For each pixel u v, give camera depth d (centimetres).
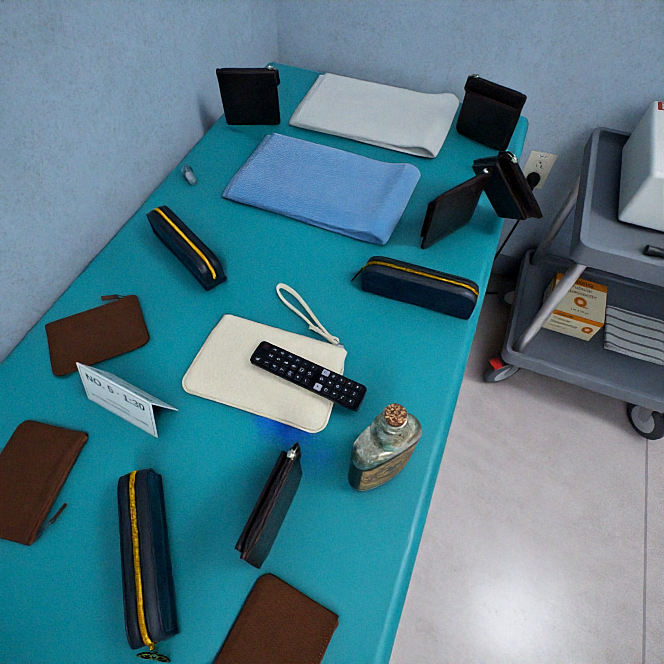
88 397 64.8
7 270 70.1
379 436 45.3
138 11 78.0
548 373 123.4
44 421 63.2
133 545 49.3
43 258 75.6
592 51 101.2
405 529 55.9
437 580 112.5
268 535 48.8
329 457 60.7
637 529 119.1
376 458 46.6
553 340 127.8
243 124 100.5
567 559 115.2
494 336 151.1
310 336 70.9
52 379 66.7
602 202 96.4
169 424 63.1
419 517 56.9
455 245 81.4
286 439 61.9
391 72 121.5
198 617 50.9
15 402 64.7
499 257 158.8
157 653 47.0
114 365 68.0
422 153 94.5
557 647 105.3
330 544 55.0
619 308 132.6
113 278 77.0
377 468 48.7
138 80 82.9
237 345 68.6
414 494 58.1
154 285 76.2
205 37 96.7
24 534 54.3
